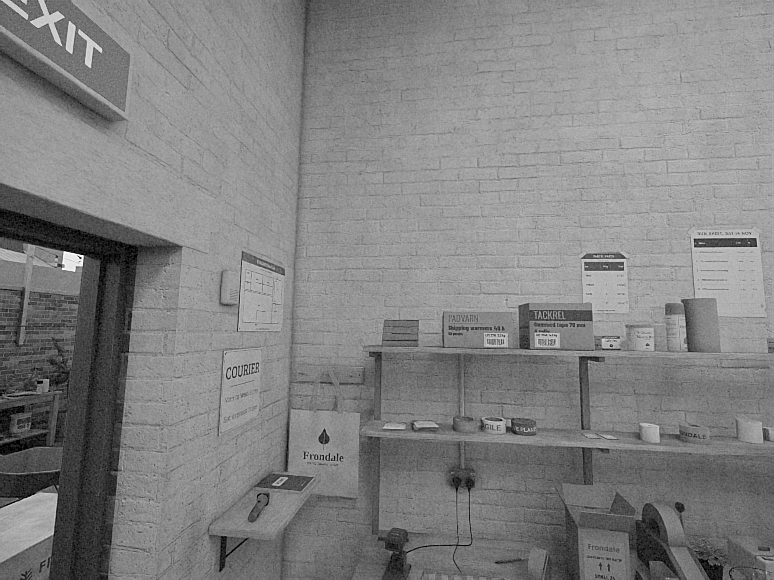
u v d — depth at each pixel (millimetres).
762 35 1837
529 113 1943
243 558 1471
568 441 1464
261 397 1624
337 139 2065
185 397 1128
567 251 1840
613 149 1867
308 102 2114
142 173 958
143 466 1053
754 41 1838
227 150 1357
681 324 1511
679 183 1809
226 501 1351
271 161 1722
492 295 1862
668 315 1542
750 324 1700
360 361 1910
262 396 1633
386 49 2089
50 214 816
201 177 1205
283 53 1859
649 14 1920
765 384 1666
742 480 1635
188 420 1142
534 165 1909
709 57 1857
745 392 1672
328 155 2061
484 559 1532
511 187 1911
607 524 1311
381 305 1929
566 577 1427
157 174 1010
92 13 821
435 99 2018
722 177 1787
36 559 1987
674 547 1380
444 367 1853
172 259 1115
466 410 1817
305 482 1578
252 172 1543
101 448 1041
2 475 3114
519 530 1727
